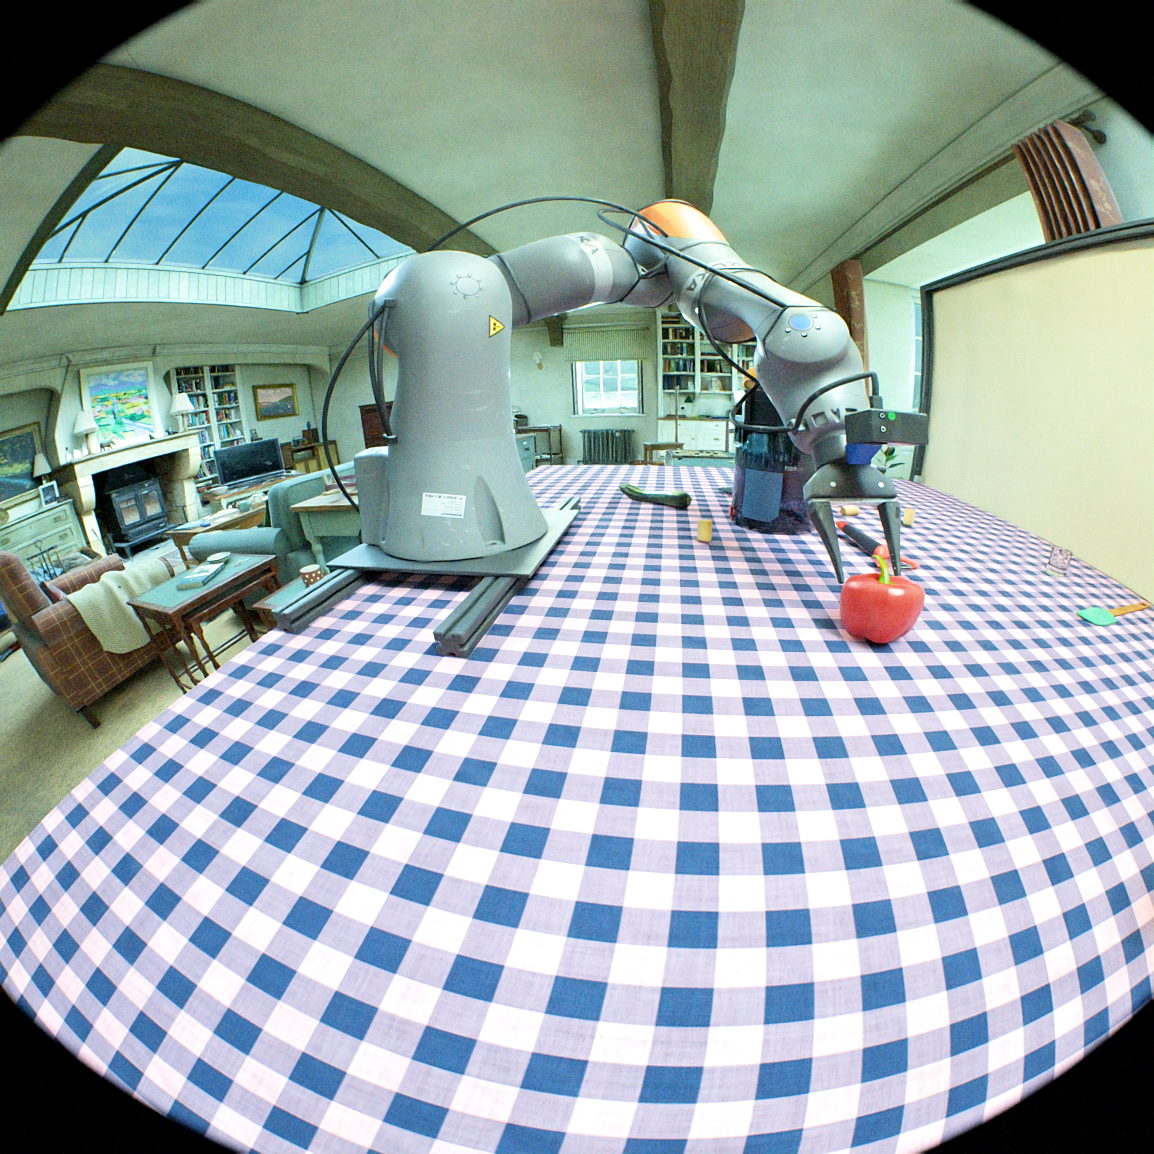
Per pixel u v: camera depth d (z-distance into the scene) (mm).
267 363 4956
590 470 1318
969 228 1007
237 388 4646
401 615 452
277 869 158
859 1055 50
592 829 205
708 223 480
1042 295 457
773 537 662
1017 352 615
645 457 4528
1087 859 90
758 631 397
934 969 81
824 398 383
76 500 2458
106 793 166
